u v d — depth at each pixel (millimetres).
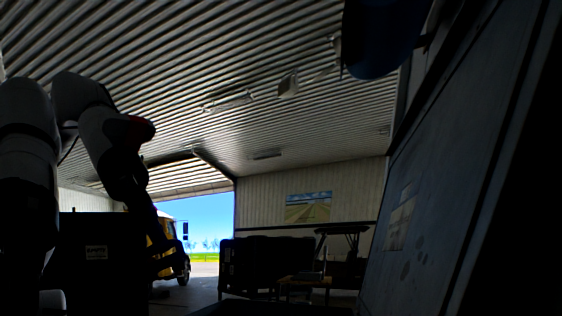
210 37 5035
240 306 1267
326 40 5084
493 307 282
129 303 2533
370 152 10836
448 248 289
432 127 449
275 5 4349
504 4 264
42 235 204
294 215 13360
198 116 8056
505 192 208
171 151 10835
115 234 2389
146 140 400
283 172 13244
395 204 639
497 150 226
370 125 8553
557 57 180
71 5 4296
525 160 199
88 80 429
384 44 548
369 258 904
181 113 7819
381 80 6275
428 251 350
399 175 665
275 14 4519
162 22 4676
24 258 201
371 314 654
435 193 368
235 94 6877
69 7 4331
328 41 5106
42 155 297
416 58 745
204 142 9989
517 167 202
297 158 11615
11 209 251
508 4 256
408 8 467
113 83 6395
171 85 6521
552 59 182
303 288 4968
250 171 13463
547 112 231
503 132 221
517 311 245
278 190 13562
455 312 244
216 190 15161
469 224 246
